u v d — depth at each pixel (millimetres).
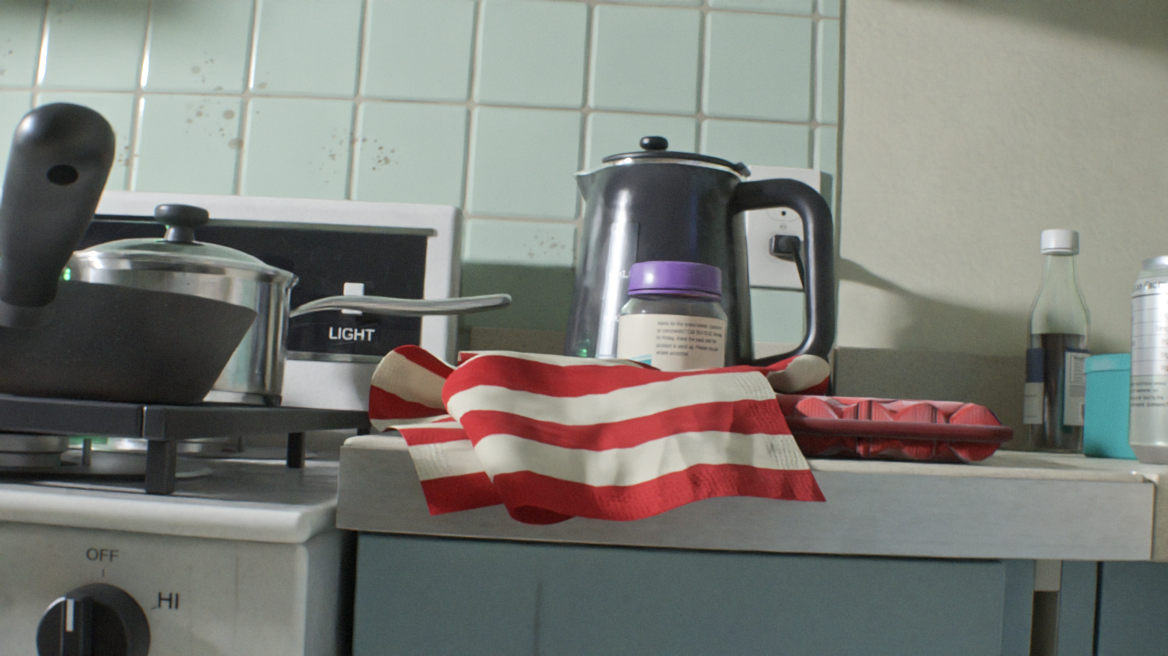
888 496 480
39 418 458
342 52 1129
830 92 1137
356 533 551
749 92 1135
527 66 1132
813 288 912
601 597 504
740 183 940
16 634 434
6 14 1124
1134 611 529
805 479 473
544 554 505
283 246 1019
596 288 914
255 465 720
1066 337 1017
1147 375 670
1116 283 1134
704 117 1132
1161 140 1145
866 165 1136
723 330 746
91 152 330
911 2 1148
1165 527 486
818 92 1137
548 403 507
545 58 1133
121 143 1118
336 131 1124
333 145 1123
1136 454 683
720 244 910
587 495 451
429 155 1124
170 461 468
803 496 464
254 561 438
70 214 364
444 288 1021
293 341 1014
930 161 1138
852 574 507
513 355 525
